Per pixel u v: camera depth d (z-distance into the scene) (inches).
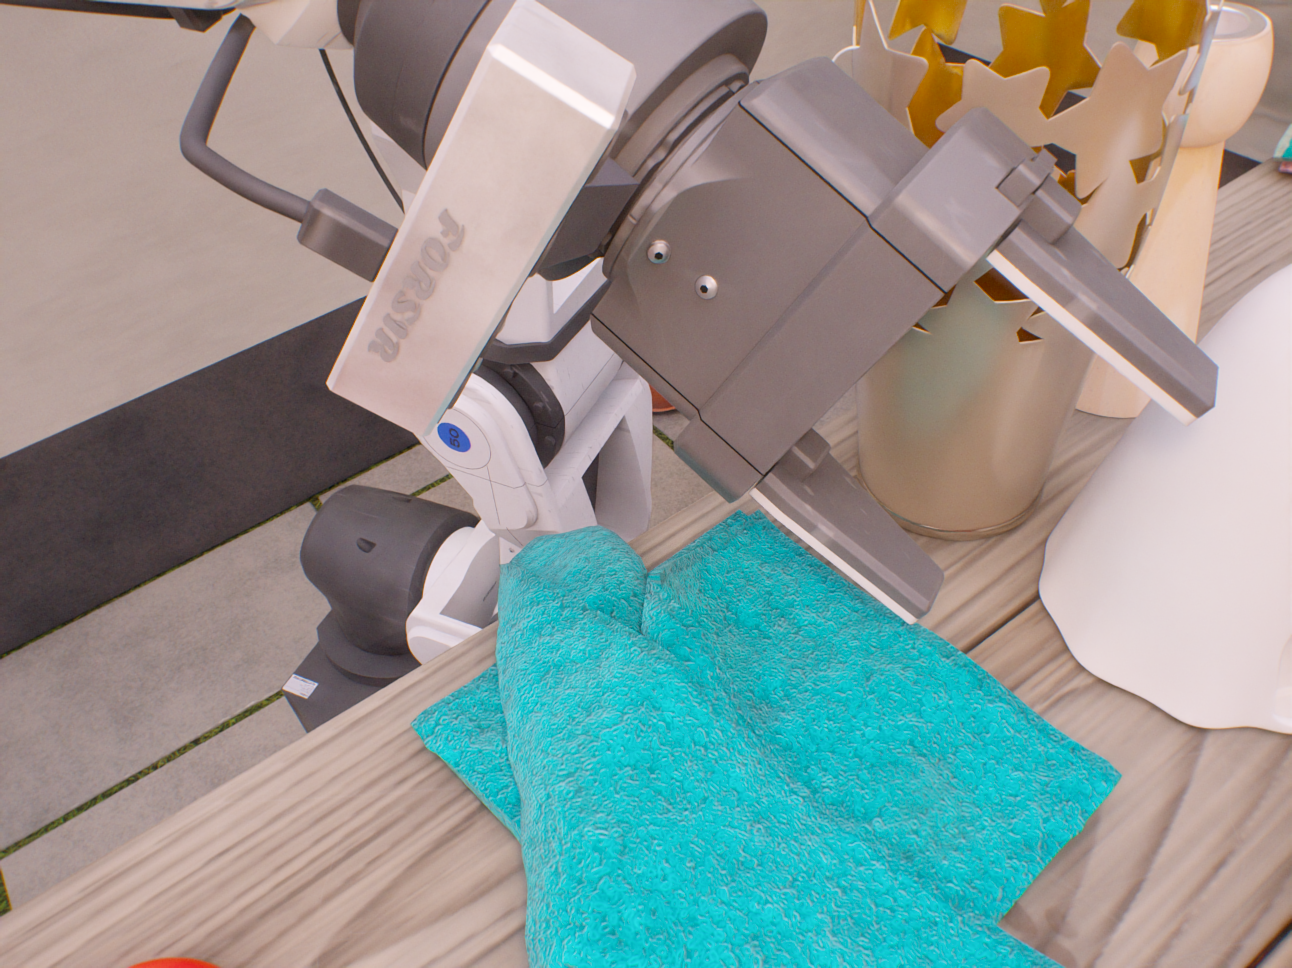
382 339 8.44
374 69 9.96
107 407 55.06
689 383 10.80
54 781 53.15
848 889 11.29
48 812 51.92
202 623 59.66
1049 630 14.32
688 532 16.19
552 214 7.43
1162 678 13.03
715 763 12.00
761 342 10.14
